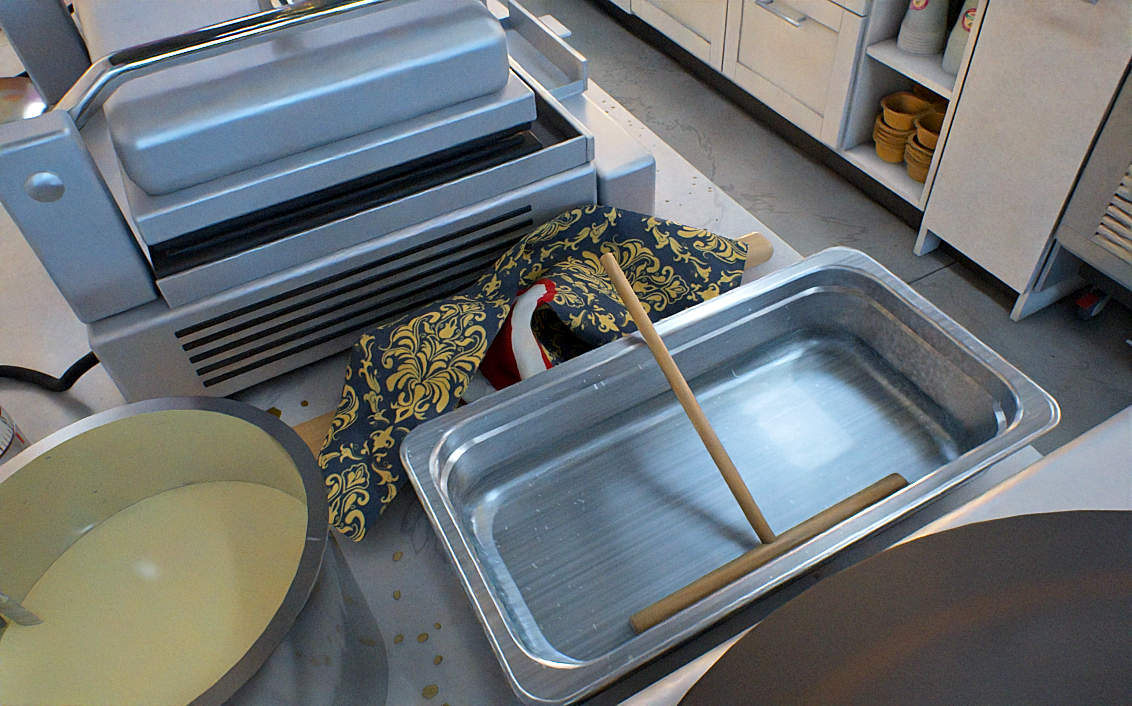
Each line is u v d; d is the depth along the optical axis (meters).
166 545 0.381
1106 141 1.470
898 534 0.468
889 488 0.468
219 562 0.373
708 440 0.467
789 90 2.208
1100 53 1.421
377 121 0.492
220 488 0.401
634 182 0.600
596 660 0.362
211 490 0.401
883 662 0.251
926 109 1.984
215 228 0.475
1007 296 1.886
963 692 0.243
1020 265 1.740
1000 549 0.275
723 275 0.568
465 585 0.389
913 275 1.958
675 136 2.441
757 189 2.234
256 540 0.380
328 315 0.542
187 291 0.488
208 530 0.385
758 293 0.519
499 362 0.554
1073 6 1.432
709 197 0.700
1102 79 1.435
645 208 0.622
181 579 0.368
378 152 0.492
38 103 0.865
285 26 0.463
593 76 2.721
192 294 0.491
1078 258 1.738
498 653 0.366
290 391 0.572
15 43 0.636
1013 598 0.263
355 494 0.475
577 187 0.577
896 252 2.019
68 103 0.437
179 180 0.456
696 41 2.495
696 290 0.561
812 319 0.555
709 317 0.509
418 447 0.449
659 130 2.469
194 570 0.371
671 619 0.372
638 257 0.582
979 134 1.706
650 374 0.511
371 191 0.517
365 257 0.527
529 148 0.547
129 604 0.361
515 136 0.547
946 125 1.805
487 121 0.515
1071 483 0.337
